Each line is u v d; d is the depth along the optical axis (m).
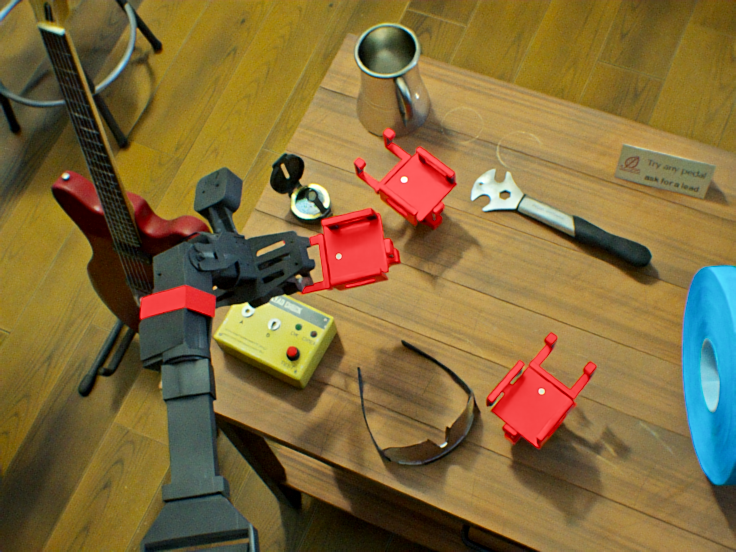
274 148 2.313
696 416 1.169
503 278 1.303
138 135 2.368
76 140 2.381
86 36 2.498
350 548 1.946
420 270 1.321
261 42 2.432
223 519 0.872
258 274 1.062
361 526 1.960
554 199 1.338
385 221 1.353
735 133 2.198
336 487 1.801
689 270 1.279
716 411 1.081
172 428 0.914
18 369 2.169
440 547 1.741
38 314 2.215
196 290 0.955
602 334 1.259
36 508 2.045
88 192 1.749
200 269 0.967
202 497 0.886
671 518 1.165
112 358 2.155
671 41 2.306
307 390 1.273
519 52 2.340
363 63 1.355
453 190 1.360
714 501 1.167
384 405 1.255
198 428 0.911
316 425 1.254
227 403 1.278
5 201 2.338
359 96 1.389
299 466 1.824
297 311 1.266
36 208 2.321
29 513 2.043
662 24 2.327
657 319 1.259
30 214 2.317
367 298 1.313
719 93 2.241
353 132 1.412
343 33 2.416
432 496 1.205
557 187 1.345
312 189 1.331
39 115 2.421
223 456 2.044
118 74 2.207
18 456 2.093
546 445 1.213
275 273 1.068
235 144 2.329
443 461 1.220
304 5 2.461
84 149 1.582
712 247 1.288
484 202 1.348
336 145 1.407
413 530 1.757
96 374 2.145
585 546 1.163
